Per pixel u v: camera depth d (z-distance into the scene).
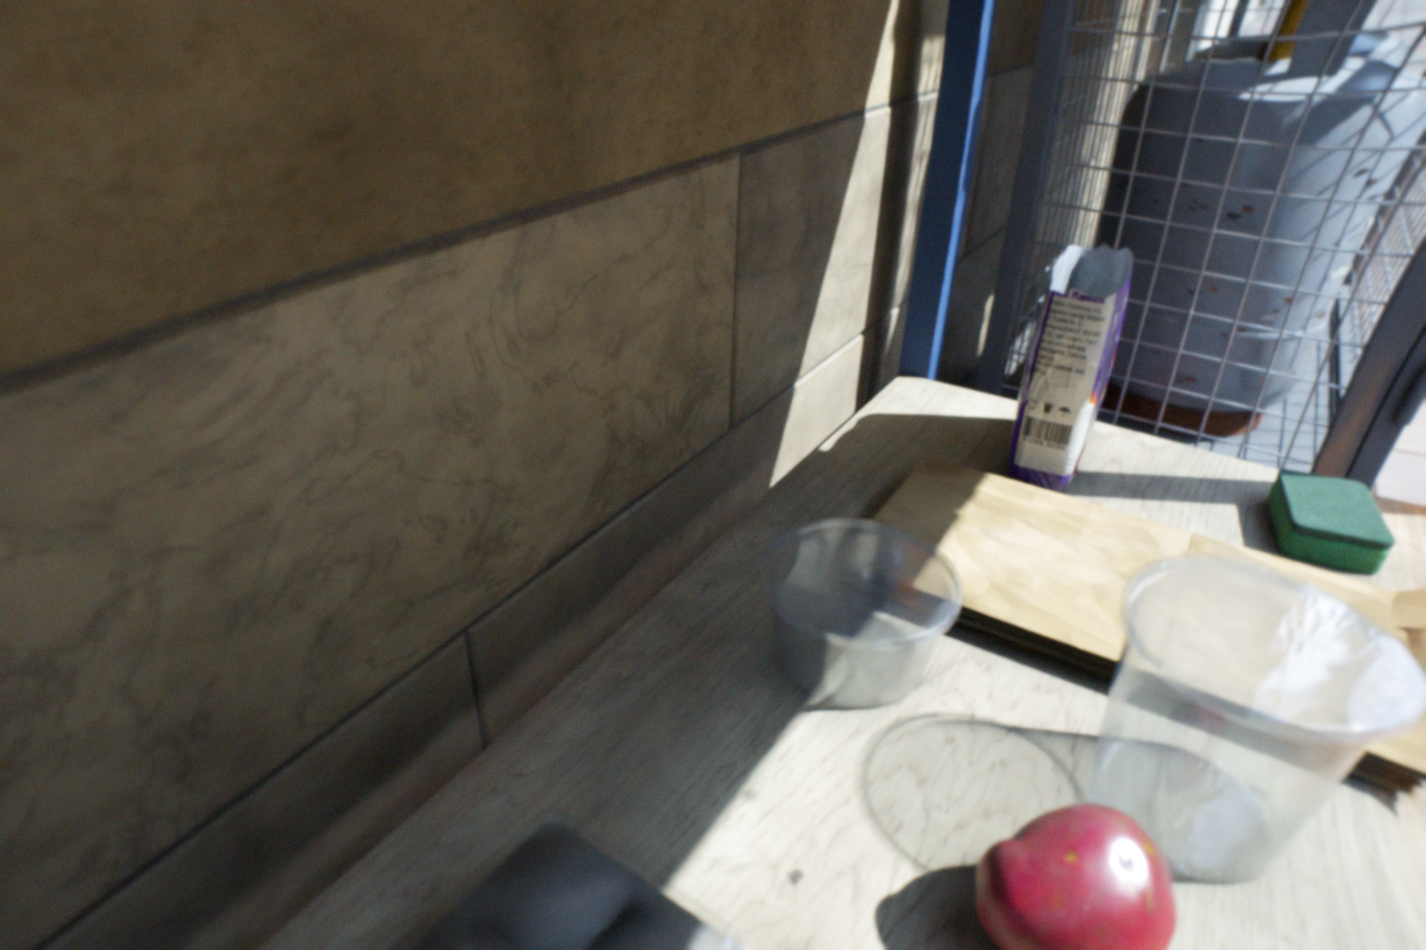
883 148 0.819
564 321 0.501
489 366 0.460
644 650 0.565
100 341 0.295
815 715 0.517
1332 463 0.964
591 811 0.458
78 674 0.318
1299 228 0.940
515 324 0.467
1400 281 0.877
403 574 0.451
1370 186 0.933
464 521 0.478
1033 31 1.144
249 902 0.422
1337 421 0.944
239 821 0.403
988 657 0.560
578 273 0.499
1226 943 0.391
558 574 0.570
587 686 0.537
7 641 0.294
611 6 0.462
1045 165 1.032
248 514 0.364
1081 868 0.353
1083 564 0.609
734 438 0.732
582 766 0.483
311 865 0.453
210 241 0.319
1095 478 0.754
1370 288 1.347
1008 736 0.502
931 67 0.870
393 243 0.390
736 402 0.716
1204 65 0.987
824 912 0.407
